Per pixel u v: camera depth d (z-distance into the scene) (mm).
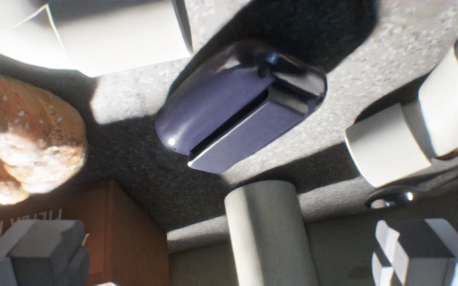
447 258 75
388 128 219
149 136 230
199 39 172
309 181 322
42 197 265
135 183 278
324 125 250
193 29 166
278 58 162
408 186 345
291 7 164
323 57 194
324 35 181
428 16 180
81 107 199
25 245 82
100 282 229
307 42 183
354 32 183
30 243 83
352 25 179
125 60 119
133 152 242
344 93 223
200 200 321
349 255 398
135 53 116
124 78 185
